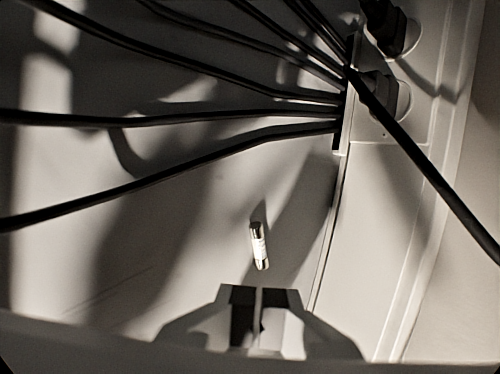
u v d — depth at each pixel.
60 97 0.089
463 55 0.131
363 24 0.195
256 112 0.143
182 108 0.123
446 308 0.171
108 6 0.093
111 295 0.114
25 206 0.087
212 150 0.137
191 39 0.118
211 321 0.062
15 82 0.079
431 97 0.140
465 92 0.146
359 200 0.186
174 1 0.109
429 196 0.143
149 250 0.124
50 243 0.095
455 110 0.135
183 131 0.125
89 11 0.089
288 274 0.196
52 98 0.087
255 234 0.154
